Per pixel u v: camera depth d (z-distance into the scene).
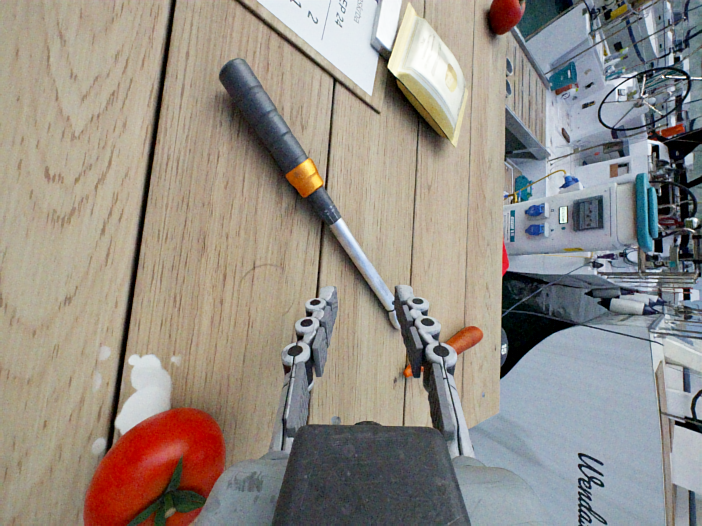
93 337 0.147
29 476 0.131
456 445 0.083
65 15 0.143
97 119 0.150
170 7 0.176
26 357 0.132
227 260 0.191
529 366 3.035
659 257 3.355
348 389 0.256
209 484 0.140
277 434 0.089
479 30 0.450
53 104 0.140
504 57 0.513
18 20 0.133
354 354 0.262
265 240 0.209
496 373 0.456
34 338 0.134
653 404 2.229
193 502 0.132
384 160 0.296
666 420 2.599
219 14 0.192
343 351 0.254
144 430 0.136
